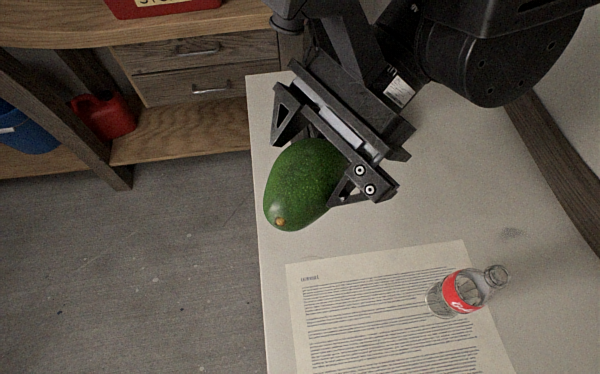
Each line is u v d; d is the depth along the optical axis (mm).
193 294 1352
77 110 1332
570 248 521
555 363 448
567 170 535
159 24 846
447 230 539
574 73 535
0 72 967
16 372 1244
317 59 232
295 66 236
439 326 468
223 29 882
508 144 620
